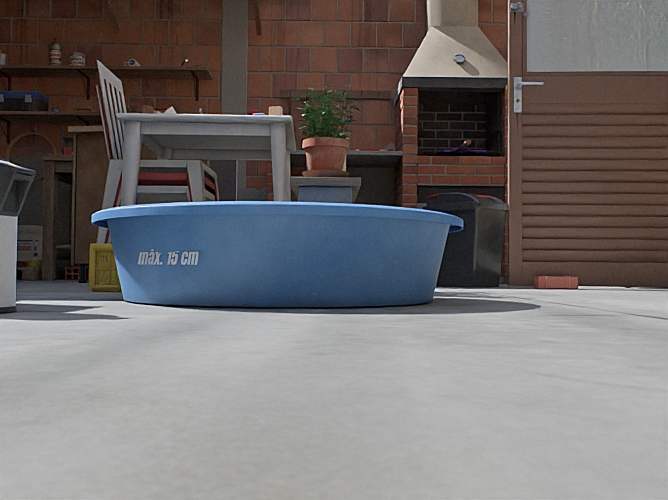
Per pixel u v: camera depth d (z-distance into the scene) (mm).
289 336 838
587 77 3361
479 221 3449
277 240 1391
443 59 4673
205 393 446
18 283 3603
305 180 2349
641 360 635
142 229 1487
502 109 4665
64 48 5128
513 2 3388
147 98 5121
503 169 4572
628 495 247
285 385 479
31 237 4798
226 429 345
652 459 295
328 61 5143
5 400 418
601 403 422
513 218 3355
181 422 360
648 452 307
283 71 5138
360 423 361
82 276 3773
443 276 3652
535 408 405
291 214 1385
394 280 1516
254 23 5144
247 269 1404
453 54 4700
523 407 408
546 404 417
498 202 3549
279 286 1411
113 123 2910
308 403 415
